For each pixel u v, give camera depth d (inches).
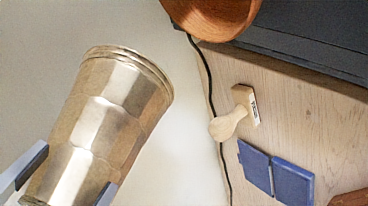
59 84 12.88
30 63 11.65
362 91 11.49
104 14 13.18
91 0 12.51
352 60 9.10
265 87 14.82
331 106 12.34
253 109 15.74
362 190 13.23
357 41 8.59
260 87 15.09
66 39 12.38
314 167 15.40
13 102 11.67
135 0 13.99
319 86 12.33
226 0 10.86
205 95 19.38
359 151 12.44
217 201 26.05
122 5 13.62
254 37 11.80
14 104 11.73
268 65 14.22
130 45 14.72
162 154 19.08
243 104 15.79
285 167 16.57
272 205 21.20
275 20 10.55
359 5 7.88
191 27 11.17
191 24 11.24
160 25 15.51
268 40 11.35
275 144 16.86
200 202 24.20
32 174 6.66
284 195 18.23
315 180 15.94
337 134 12.93
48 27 11.65
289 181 16.97
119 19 13.79
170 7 11.34
